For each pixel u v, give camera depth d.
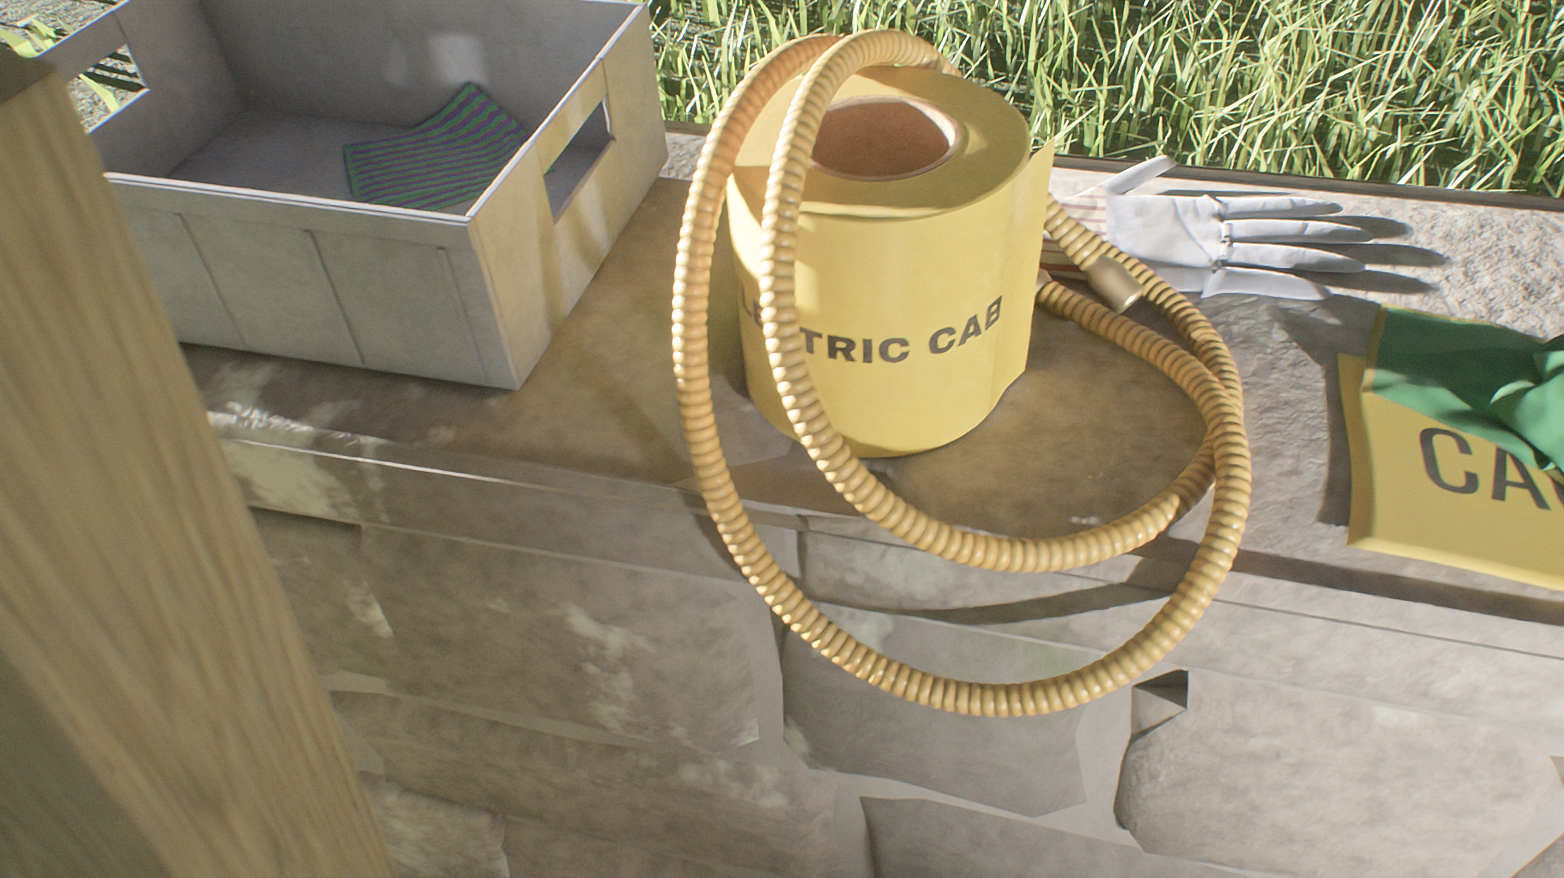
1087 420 0.635
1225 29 1.752
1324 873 0.706
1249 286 0.705
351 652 0.805
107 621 0.344
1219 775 0.663
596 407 0.657
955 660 0.657
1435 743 0.610
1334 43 1.720
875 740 0.732
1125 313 0.702
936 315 0.556
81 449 0.318
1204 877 0.765
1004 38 1.737
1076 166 0.848
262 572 0.416
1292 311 0.698
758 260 0.561
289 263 0.627
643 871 0.964
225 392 0.687
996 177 0.536
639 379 0.674
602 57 0.701
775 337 0.509
